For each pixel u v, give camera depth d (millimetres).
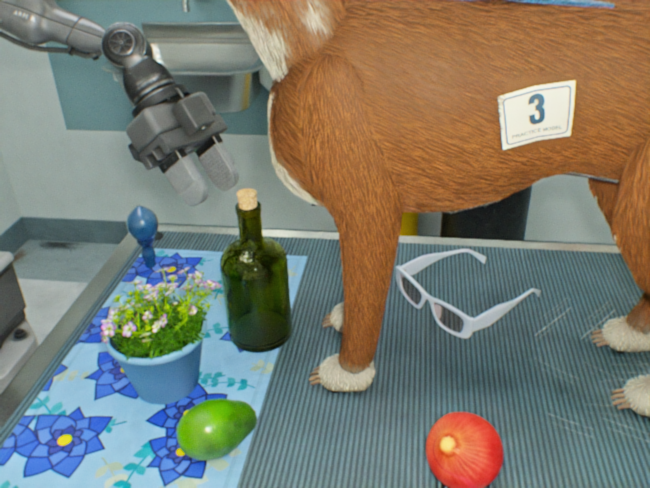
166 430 683
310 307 863
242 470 637
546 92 529
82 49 731
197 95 720
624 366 749
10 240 2624
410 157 566
